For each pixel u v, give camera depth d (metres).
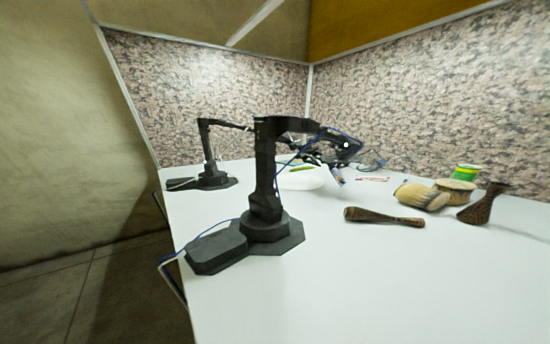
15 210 0.957
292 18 1.195
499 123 0.686
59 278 1.024
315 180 0.865
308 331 0.260
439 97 0.798
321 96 1.305
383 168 1.112
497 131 0.697
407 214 0.581
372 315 0.281
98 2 0.771
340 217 0.563
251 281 0.340
